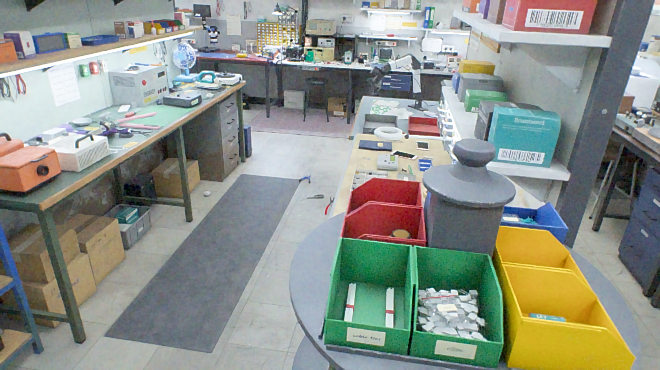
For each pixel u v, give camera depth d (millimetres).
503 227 717
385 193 891
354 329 558
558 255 723
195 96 3240
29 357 2088
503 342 530
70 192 1946
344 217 879
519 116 968
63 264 1988
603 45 858
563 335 519
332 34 5558
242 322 2352
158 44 3674
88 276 2459
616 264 2983
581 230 3394
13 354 1950
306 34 5689
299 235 3180
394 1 5582
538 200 1120
